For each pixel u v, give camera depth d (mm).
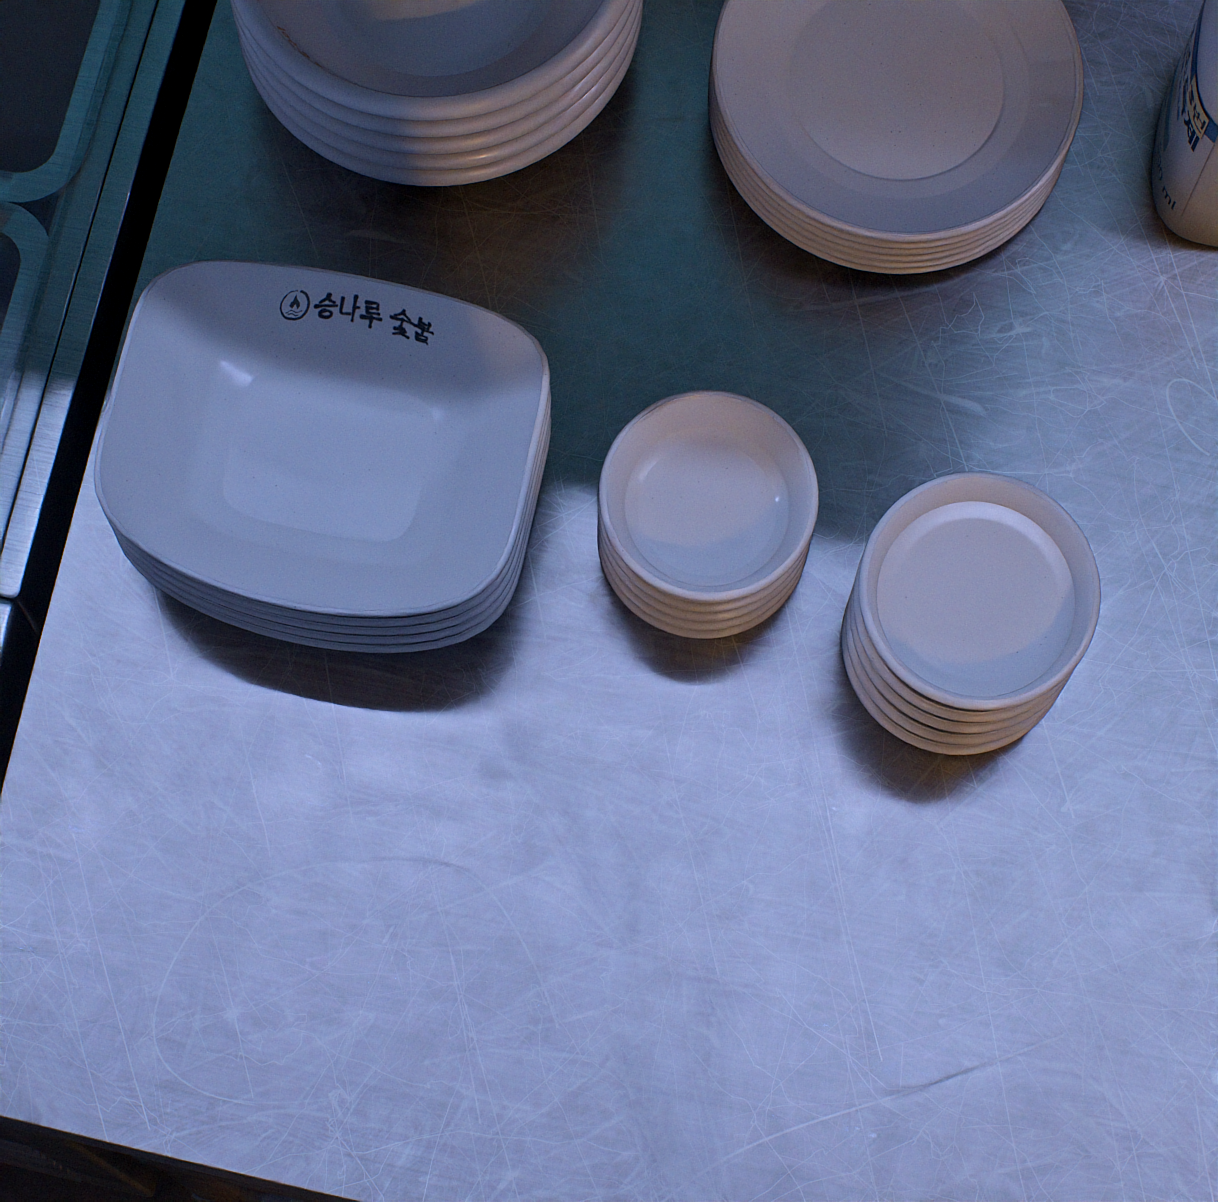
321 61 1173
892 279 1244
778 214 1217
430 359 1163
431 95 1170
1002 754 1188
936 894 1173
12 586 1204
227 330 1163
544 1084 1151
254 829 1178
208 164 1256
